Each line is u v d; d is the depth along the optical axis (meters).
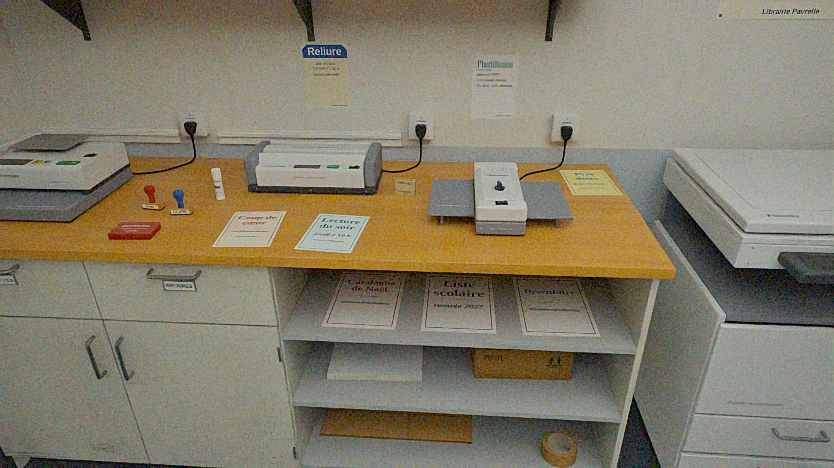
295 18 1.789
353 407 1.663
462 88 1.851
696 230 1.861
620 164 1.929
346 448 1.852
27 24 1.869
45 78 1.951
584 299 1.681
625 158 1.918
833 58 1.719
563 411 1.622
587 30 1.737
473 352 1.768
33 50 1.908
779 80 1.761
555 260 1.344
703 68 1.762
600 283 1.764
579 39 1.751
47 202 1.573
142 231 1.468
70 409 1.735
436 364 1.808
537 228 1.494
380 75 1.852
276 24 1.803
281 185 1.702
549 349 1.503
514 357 1.701
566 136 1.827
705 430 1.606
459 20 1.753
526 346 1.505
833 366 1.467
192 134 1.931
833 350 1.443
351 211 1.603
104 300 1.521
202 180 1.826
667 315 1.790
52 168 1.589
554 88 1.827
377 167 1.711
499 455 1.820
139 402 1.696
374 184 1.679
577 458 1.806
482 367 1.725
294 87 1.895
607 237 1.444
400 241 1.438
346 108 1.911
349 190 1.692
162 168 1.928
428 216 1.567
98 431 1.772
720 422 1.587
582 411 1.622
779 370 1.487
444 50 1.799
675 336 1.722
